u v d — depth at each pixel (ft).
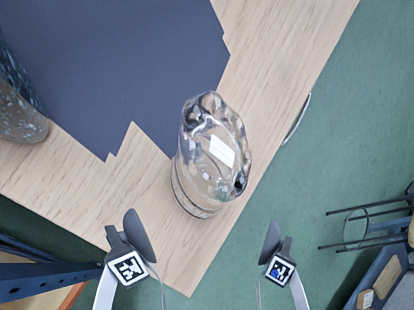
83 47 0.582
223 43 0.729
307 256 4.042
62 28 0.562
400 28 3.455
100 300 0.278
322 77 3.010
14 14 0.531
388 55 3.497
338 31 0.932
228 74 0.759
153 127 0.687
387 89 3.714
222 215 0.897
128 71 0.629
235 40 0.745
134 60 0.631
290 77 0.878
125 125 0.652
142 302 2.629
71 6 0.563
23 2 0.533
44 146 0.588
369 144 3.925
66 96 0.585
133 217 0.362
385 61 3.503
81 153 0.623
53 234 2.024
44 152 0.591
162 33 0.648
